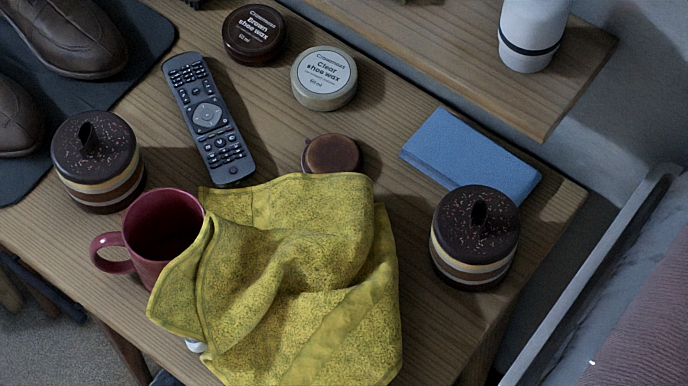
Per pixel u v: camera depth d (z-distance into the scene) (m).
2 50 1.206
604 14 0.919
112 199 1.083
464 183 1.096
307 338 0.989
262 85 1.185
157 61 1.202
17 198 1.113
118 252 1.086
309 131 1.155
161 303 0.955
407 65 1.191
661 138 0.996
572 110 1.054
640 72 0.945
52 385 1.805
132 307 1.057
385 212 1.057
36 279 1.132
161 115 1.167
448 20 0.939
